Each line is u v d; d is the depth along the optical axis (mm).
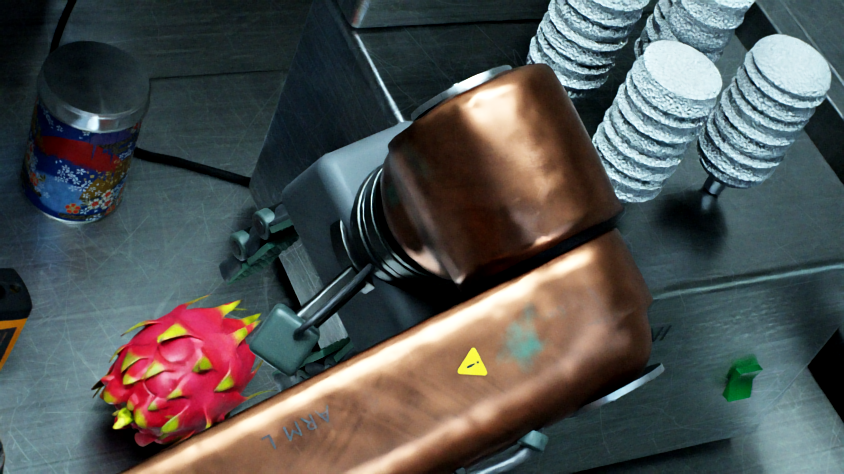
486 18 1131
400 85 1064
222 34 1328
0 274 1049
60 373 1112
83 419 1093
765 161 1044
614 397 634
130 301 1173
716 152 1050
